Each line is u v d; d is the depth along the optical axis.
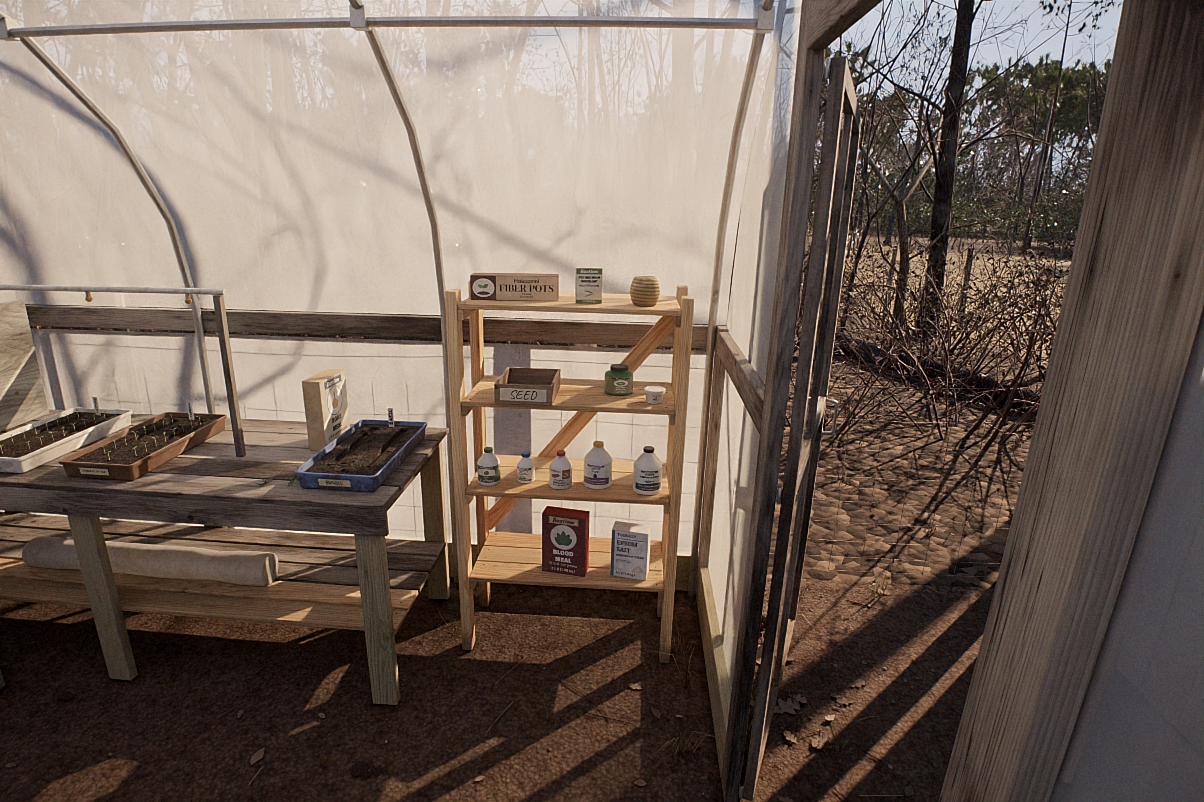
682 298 2.080
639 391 2.387
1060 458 0.477
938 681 2.408
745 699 1.766
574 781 1.959
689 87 8.054
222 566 2.353
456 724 2.166
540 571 2.476
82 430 2.395
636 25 1.667
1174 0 0.376
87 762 1.942
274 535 2.757
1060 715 0.490
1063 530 0.470
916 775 1.992
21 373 2.556
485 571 2.466
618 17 1.662
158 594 2.316
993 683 0.549
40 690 2.222
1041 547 0.495
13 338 2.514
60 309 2.747
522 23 1.681
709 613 2.488
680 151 8.299
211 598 2.307
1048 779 0.509
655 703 2.284
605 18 1.664
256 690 2.281
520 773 1.983
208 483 2.087
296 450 2.383
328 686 2.315
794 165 1.365
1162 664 2.224
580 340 2.641
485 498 2.674
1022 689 0.508
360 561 2.063
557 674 2.416
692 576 2.889
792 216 1.387
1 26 1.748
